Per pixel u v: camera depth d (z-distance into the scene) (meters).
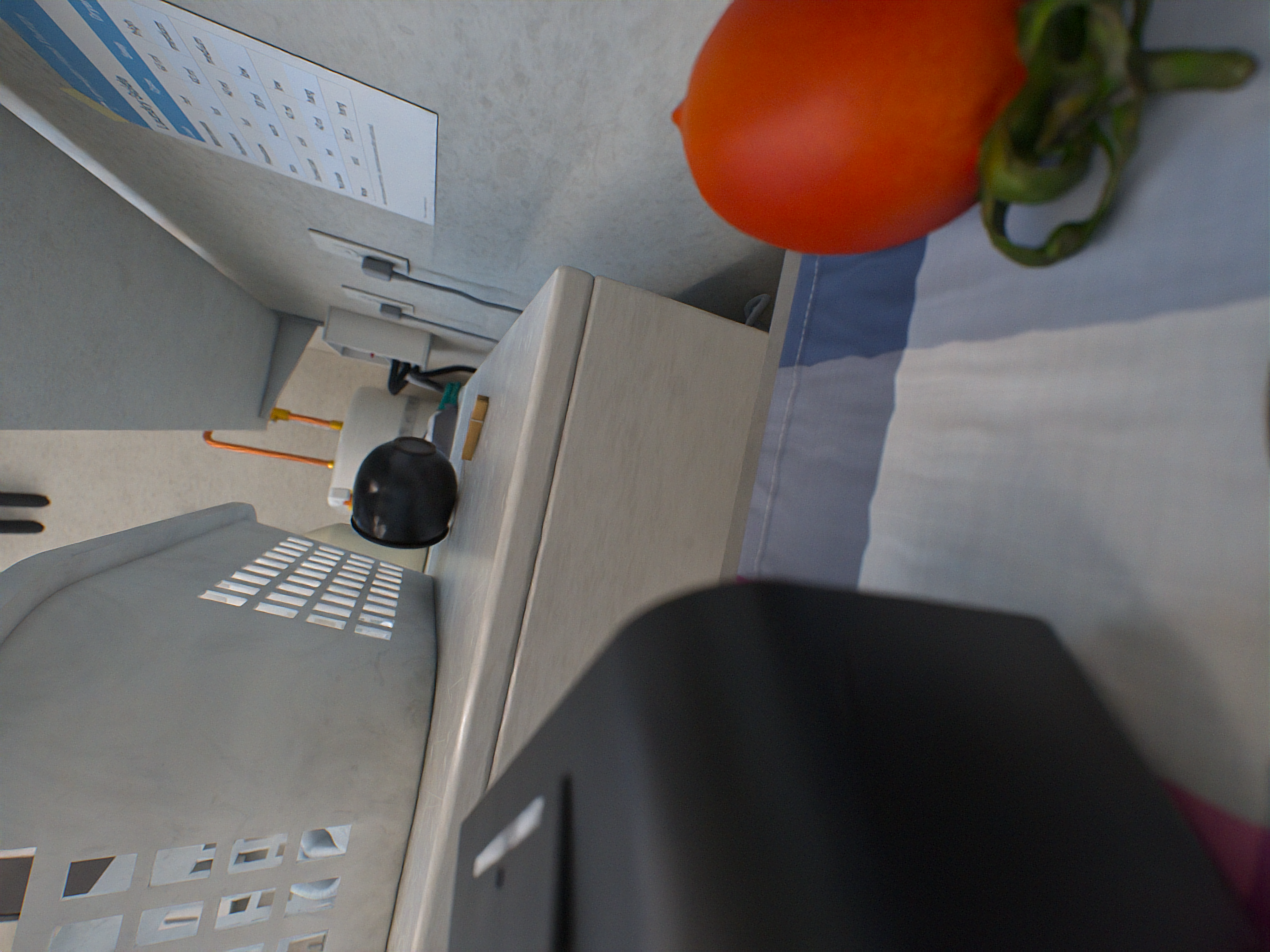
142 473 1.899
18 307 0.527
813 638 0.058
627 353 0.292
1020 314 0.108
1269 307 0.075
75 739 0.293
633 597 0.302
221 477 1.982
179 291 0.825
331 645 0.402
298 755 0.347
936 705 0.059
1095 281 0.096
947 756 0.055
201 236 0.806
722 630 0.058
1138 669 0.080
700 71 0.108
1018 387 0.105
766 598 0.061
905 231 0.107
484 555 0.315
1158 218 0.089
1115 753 0.066
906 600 0.070
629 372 0.293
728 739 0.051
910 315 0.134
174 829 0.313
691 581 0.315
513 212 0.503
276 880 0.340
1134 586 0.083
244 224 0.706
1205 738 0.073
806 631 0.059
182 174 0.578
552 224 0.511
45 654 0.301
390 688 0.398
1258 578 0.071
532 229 0.532
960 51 0.084
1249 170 0.080
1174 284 0.086
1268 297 0.075
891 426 0.132
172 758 0.313
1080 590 0.089
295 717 0.353
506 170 0.429
